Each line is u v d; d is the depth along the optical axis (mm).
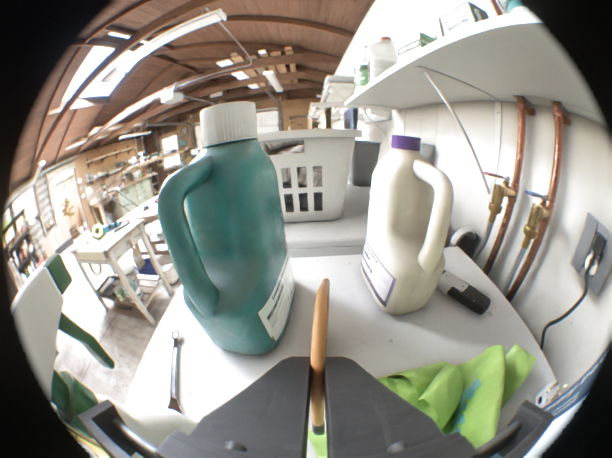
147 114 2610
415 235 253
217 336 195
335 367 83
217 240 187
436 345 215
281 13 994
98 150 2608
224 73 1931
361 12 811
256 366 210
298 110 4790
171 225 118
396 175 227
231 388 178
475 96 308
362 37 1019
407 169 221
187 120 4532
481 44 90
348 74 1703
